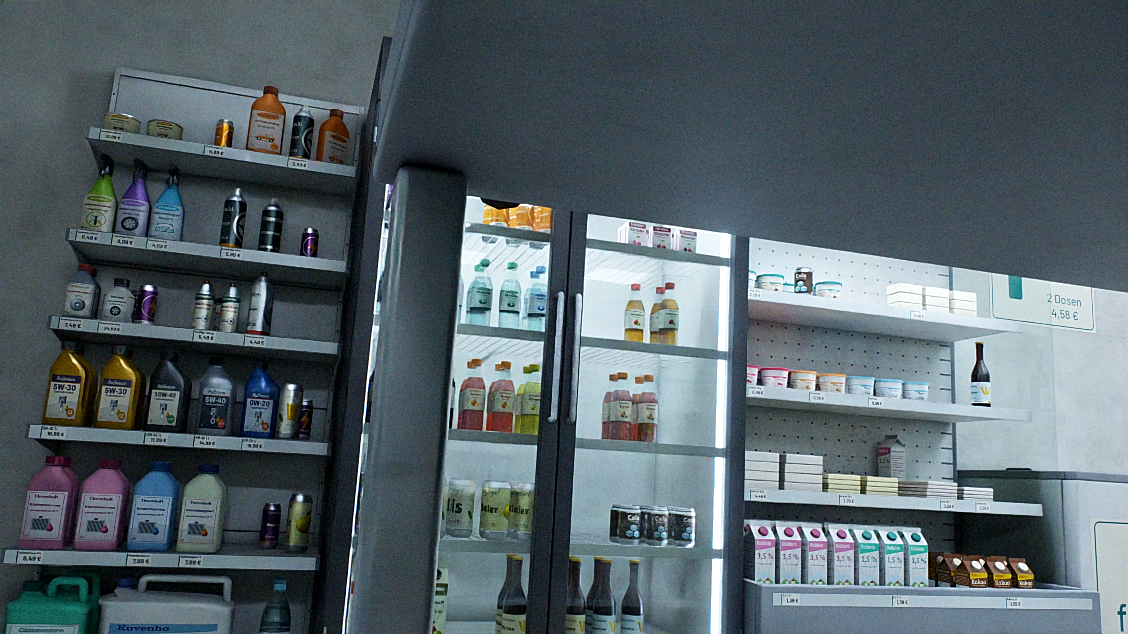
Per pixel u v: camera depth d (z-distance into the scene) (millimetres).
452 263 302
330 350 2630
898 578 2816
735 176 300
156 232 2629
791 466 2869
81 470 2653
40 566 2579
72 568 2606
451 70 233
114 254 2663
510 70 231
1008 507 3055
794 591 2548
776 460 2860
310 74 3110
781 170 292
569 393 2524
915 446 3507
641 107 249
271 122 2786
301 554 2533
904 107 239
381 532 282
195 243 2595
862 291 3545
